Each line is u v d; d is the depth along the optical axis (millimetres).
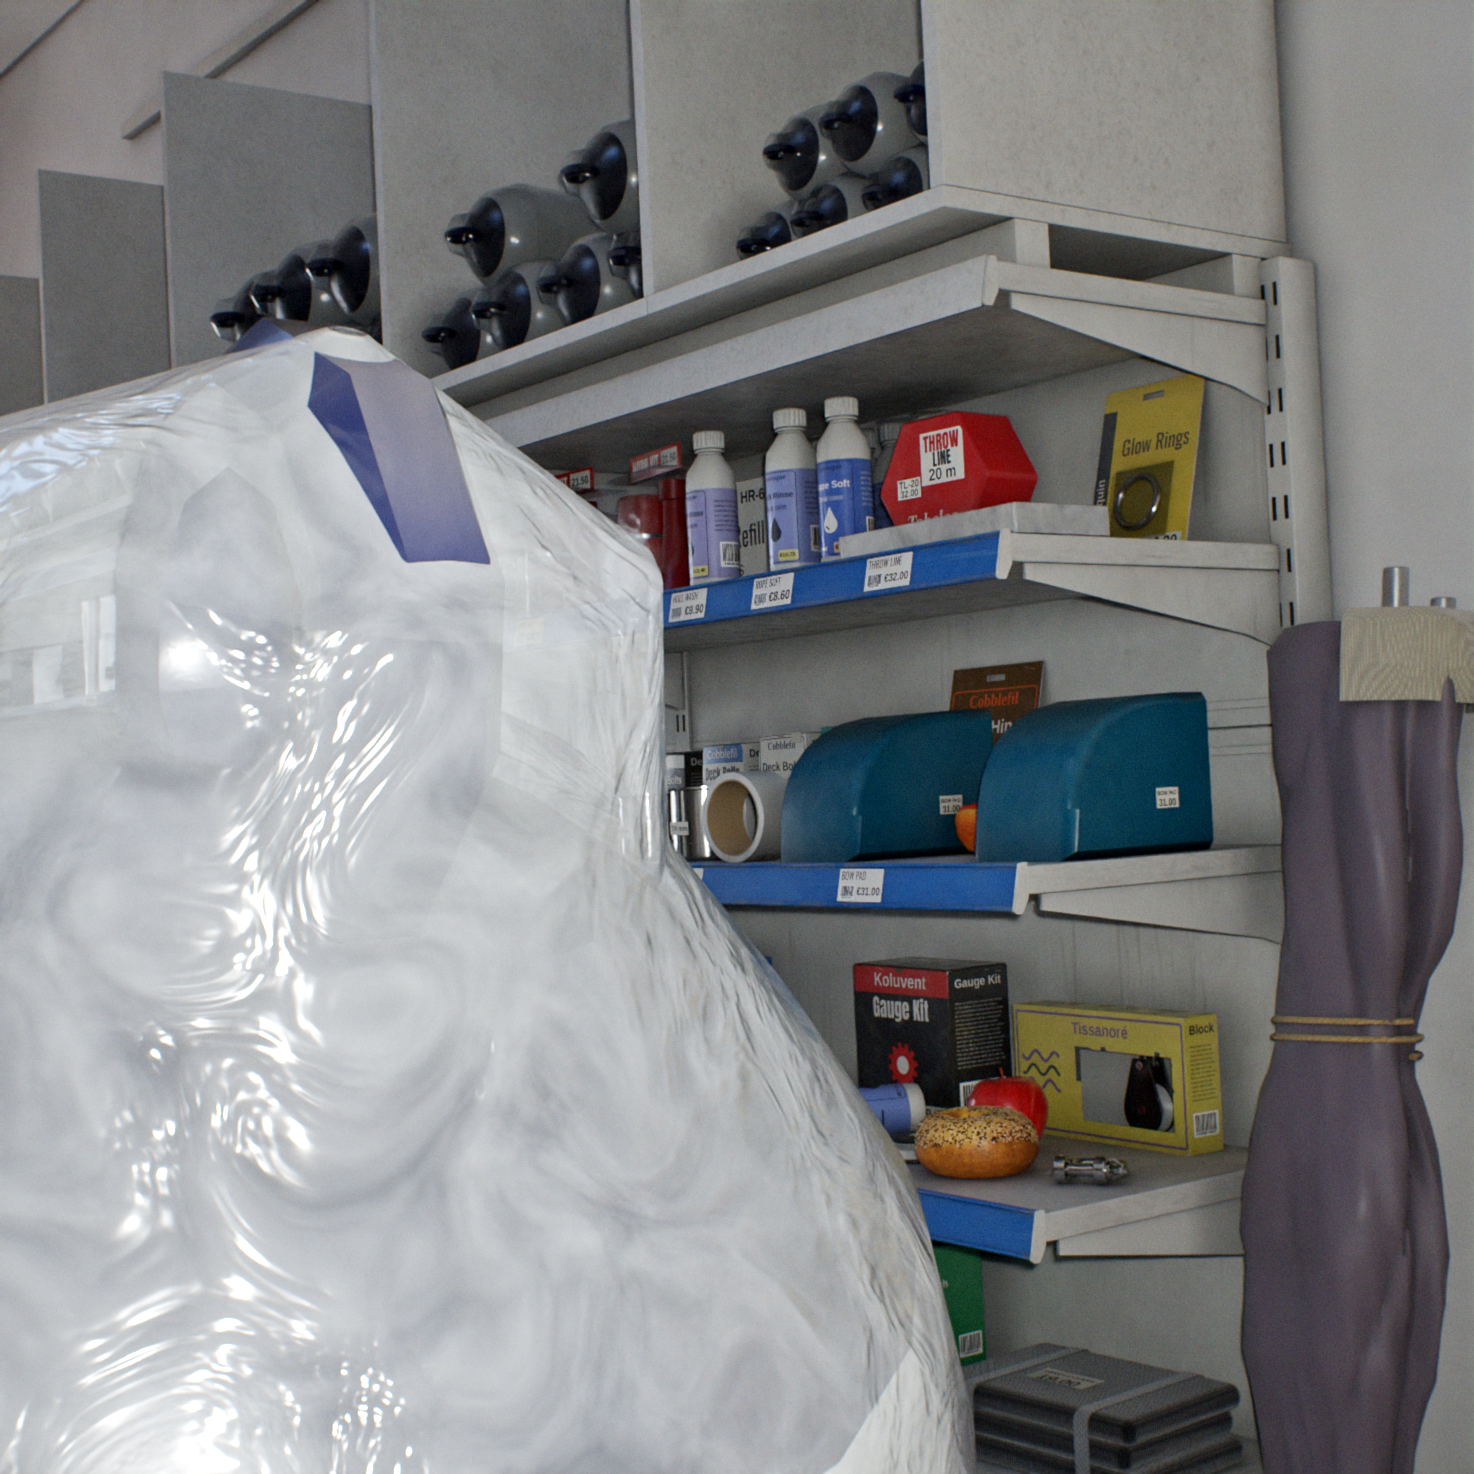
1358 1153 1789
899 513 1990
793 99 2246
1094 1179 1893
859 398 2290
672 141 2151
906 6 2347
